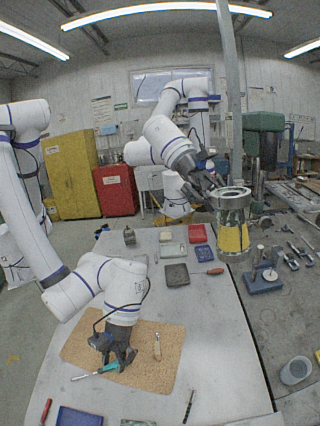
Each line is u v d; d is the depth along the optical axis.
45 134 3.018
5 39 1.147
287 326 0.468
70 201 3.159
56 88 2.669
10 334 1.133
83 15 1.105
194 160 0.480
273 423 0.132
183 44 2.442
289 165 3.031
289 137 2.912
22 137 0.456
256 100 2.868
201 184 0.468
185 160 0.482
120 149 3.255
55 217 3.378
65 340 0.484
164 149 0.499
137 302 0.431
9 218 0.354
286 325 0.473
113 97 2.847
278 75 2.612
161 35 2.353
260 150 1.076
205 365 0.411
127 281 0.423
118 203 3.195
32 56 1.959
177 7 1.204
